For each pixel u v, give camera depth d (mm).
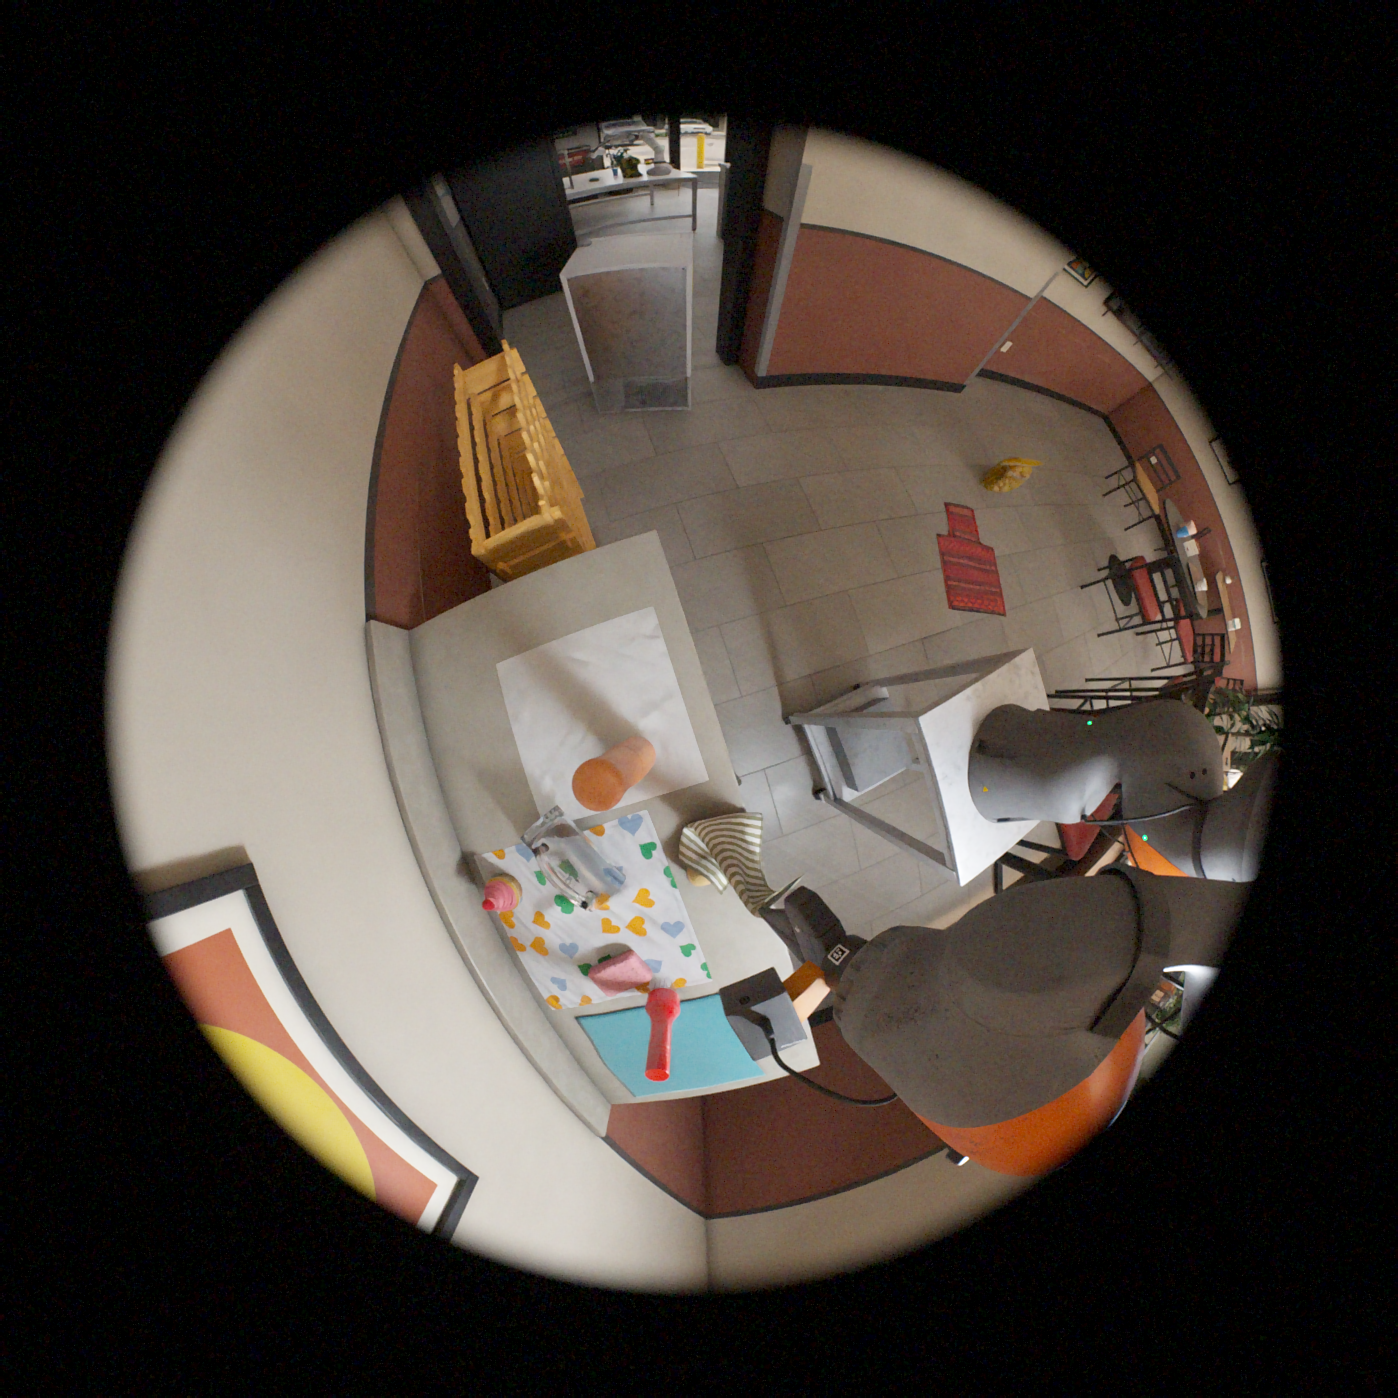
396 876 381
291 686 284
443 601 722
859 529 1494
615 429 1506
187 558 109
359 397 385
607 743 541
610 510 1488
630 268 674
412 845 434
